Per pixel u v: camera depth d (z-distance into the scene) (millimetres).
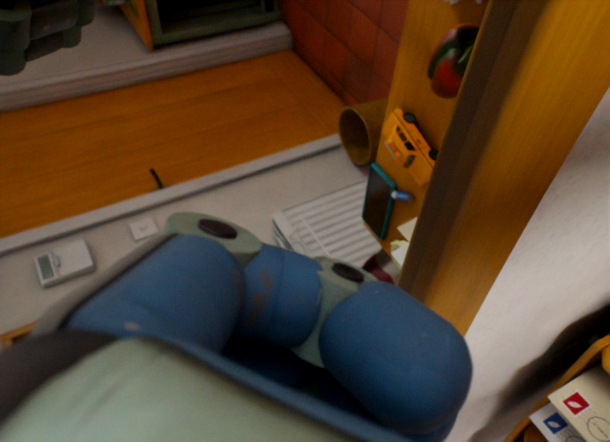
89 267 148
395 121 172
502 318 456
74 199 129
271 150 152
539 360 679
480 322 432
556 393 601
